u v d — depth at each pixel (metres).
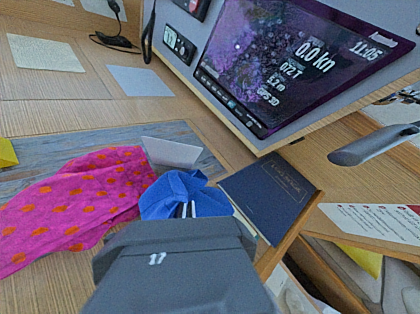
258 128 0.281
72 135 0.235
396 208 0.264
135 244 0.070
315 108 0.206
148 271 0.056
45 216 0.135
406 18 0.134
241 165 0.342
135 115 0.320
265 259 0.218
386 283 0.638
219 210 0.215
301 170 0.392
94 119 0.274
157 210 0.159
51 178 0.154
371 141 0.127
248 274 0.057
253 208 0.260
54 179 0.152
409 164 0.216
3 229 0.123
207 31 0.298
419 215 0.243
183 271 0.057
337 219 0.376
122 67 0.423
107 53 0.443
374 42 0.145
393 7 0.137
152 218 0.153
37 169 0.189
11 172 0.178
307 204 0.331
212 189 0.222
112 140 0.256
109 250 0.068
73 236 0.133
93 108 0.289
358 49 0.155
